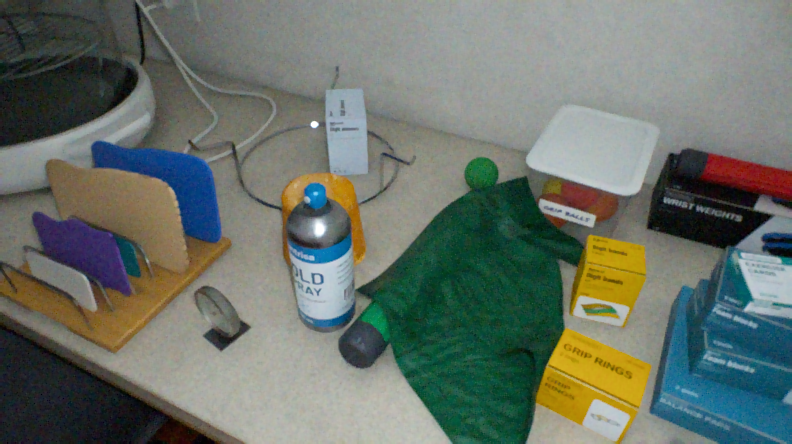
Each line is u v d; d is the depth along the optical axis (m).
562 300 0.624
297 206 0.530
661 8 0.687
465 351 0.576
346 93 0.828
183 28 1.084
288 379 0.552
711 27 0.675
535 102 0.838
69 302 0.613
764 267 0.486
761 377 0.486
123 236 0.618
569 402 0.505
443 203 0.781
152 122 0.909
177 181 0.664
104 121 0.797
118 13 1.143
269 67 1.042
